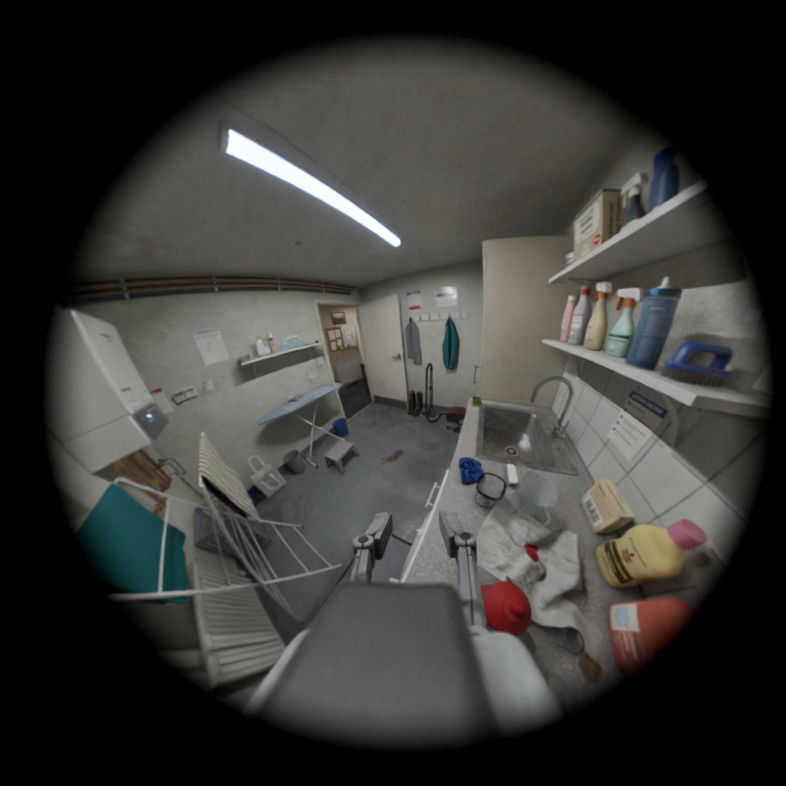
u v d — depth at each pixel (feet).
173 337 1.813
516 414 3.022
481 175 1.259
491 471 1.801
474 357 6.560
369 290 7.429
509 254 2.098
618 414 1.077
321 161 0.917
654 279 0.542
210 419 2.793
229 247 1.753
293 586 1.824
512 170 1.063
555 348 2.414
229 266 2.305
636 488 0.666
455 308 6.011
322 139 0.658
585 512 0.973
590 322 1.253
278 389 4.722
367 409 9.546
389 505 3.949
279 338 4.474
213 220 1.047
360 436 7.108
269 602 1.417
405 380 8.219
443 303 6.138
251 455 3.882
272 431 4.597
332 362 12.017
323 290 5.469
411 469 5.177
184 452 2.142
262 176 0.829
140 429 0.854
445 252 4.177
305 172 0.972
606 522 0.701
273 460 4.610
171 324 1.719
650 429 0.665
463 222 2.541
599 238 0.776
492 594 0.444
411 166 1.188
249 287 3.103
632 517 0.544
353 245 3.299
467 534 0.200
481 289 5.183
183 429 2.161
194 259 1.504
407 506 3.893
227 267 2.301
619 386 1.097
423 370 8.104
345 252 3.595
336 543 2.883
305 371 5.657
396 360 7.891
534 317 2.398
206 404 2.692
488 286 2.564
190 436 2.308
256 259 2.548
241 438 3.608
